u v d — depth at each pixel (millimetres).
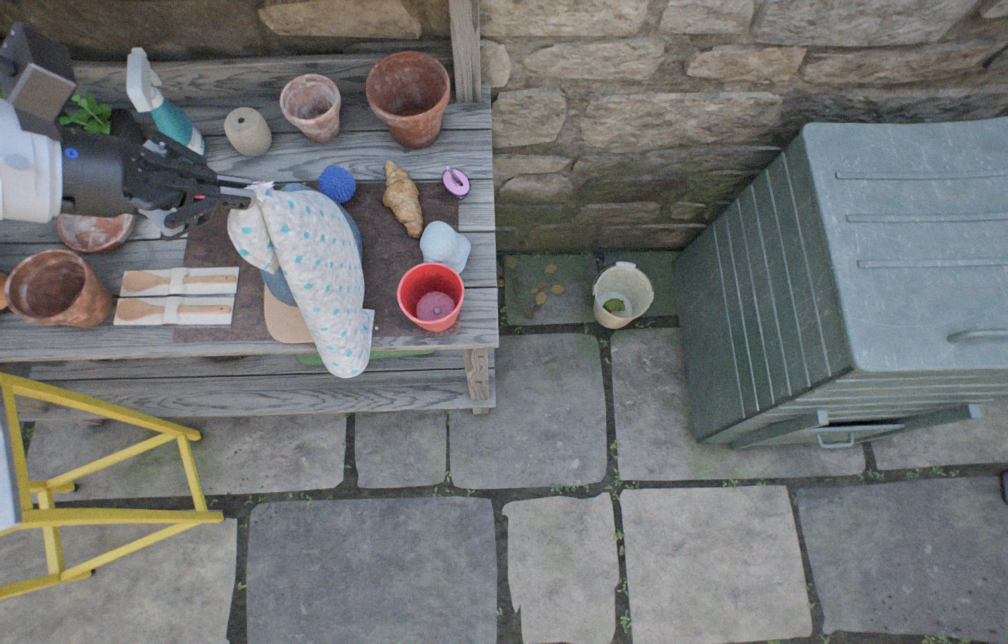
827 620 1669
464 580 1681
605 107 1294
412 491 1752
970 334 1049
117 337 998
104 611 1629
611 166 1512
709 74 1198
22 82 412
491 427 1813
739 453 1809
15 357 983
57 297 984
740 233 1521
